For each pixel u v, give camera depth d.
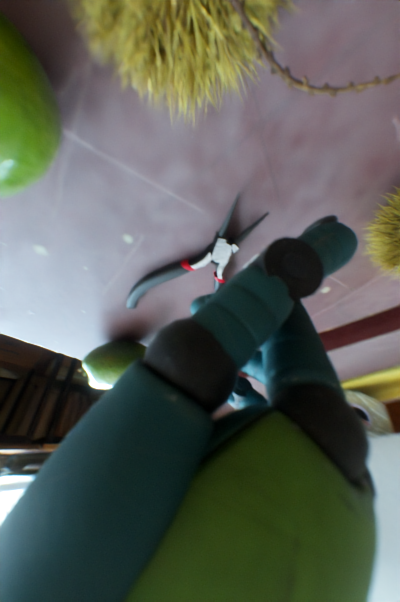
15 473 0.936
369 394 0.446
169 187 0.102
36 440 1.073
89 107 0.078
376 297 0.197
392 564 0.248
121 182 0.099
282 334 0.052
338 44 0.072
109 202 0.105
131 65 0.059
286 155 0.097
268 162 0.098
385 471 0.288
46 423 1.770
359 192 0.115
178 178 0.100
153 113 0.081
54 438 1.056
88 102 0.077
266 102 0.082
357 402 0.367
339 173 0.106
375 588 0.249
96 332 0.194
